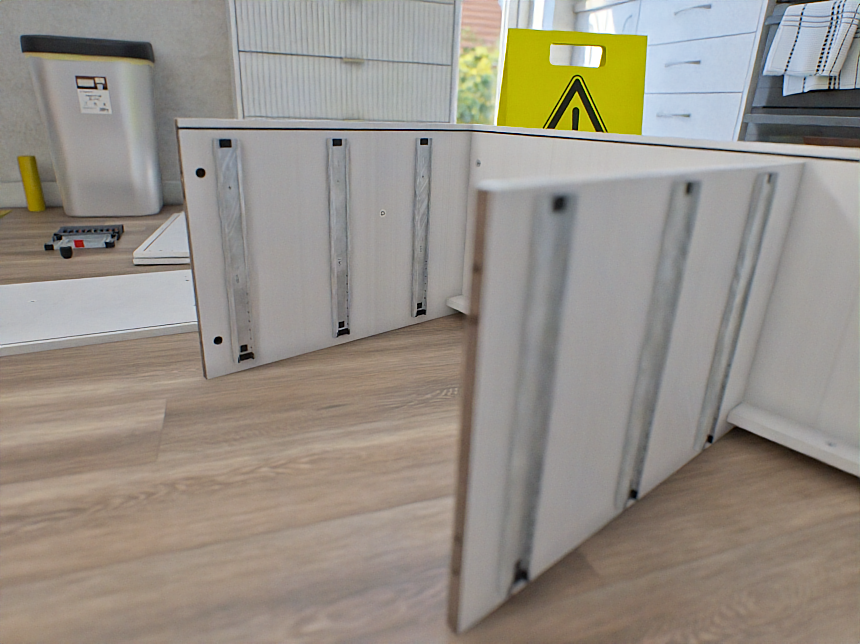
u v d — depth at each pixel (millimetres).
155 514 601
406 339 1079
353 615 491
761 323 761
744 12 1823
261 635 469
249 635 469
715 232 577
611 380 523
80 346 993
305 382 897
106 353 970
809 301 716
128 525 584
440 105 2141
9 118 2070
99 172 1985
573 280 433
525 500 475
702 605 516
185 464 685
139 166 2028
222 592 509
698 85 2021
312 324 994
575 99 1187
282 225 901
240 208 843
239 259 867
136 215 2082
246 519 599
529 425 431
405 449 732
